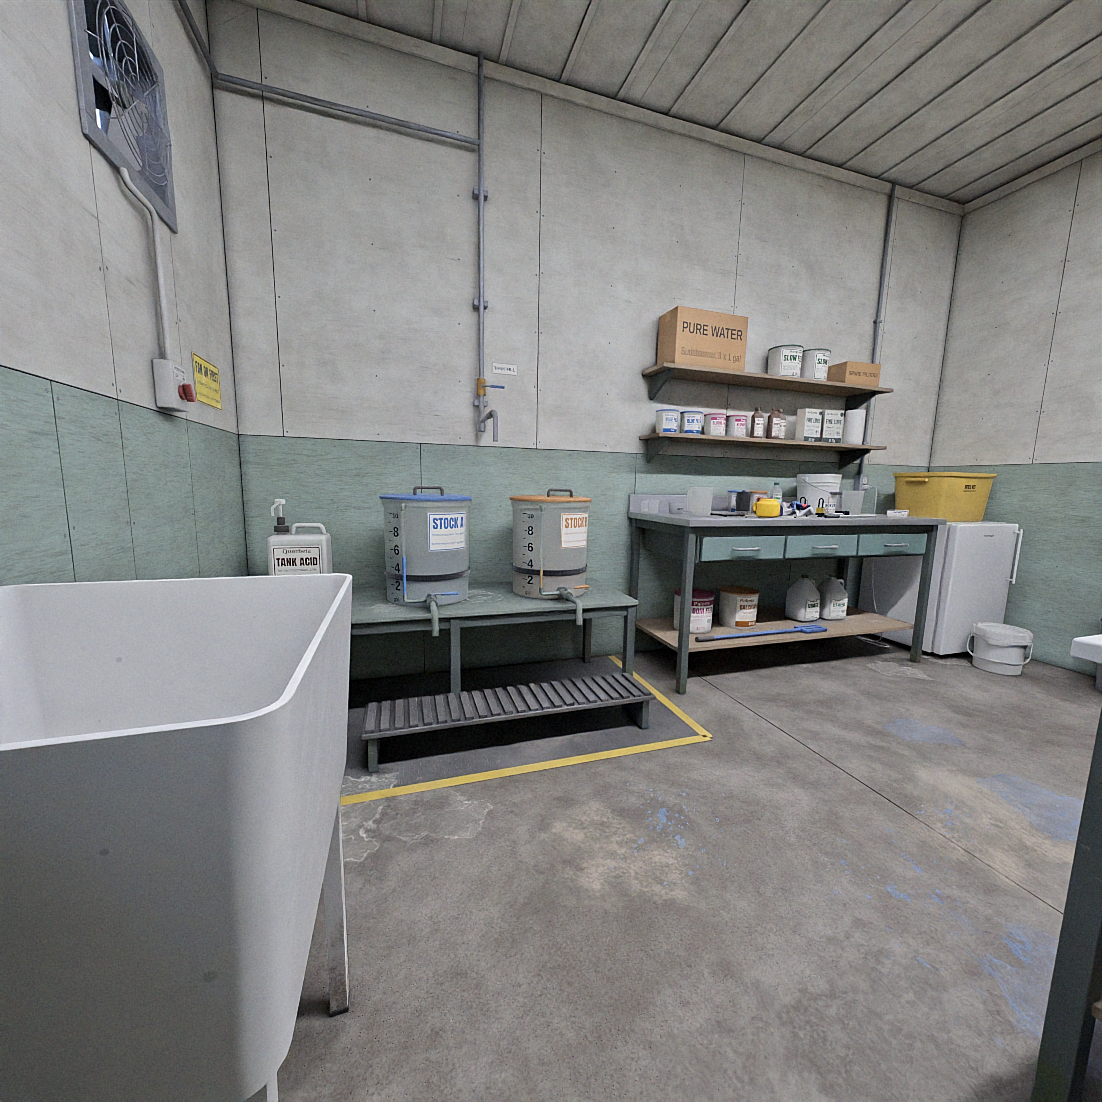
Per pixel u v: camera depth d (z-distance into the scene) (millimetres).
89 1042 340
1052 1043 762
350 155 2134
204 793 332
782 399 3053
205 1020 364
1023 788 1681
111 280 1221
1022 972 1037
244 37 1964
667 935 1097
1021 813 1549
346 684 802
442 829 1414
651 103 2487
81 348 1098
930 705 2315
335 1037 885
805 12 2004
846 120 2561
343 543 2344
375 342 2267
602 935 1094
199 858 339
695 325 2549
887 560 3216
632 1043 885
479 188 2266
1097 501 2707
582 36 2115
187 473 1623
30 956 318
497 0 1980
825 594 2954
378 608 1971
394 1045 874
